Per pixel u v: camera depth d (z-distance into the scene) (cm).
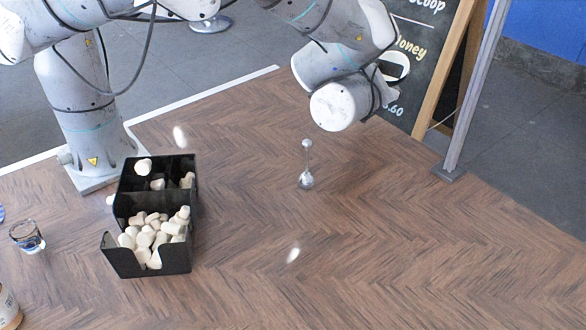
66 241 87.6
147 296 78.3
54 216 92.6
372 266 83.1
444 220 91.8
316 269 82.6
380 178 101.4
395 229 89.9
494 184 201.9
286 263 83.6
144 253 78.9
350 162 105.7
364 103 87.9
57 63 83.3
